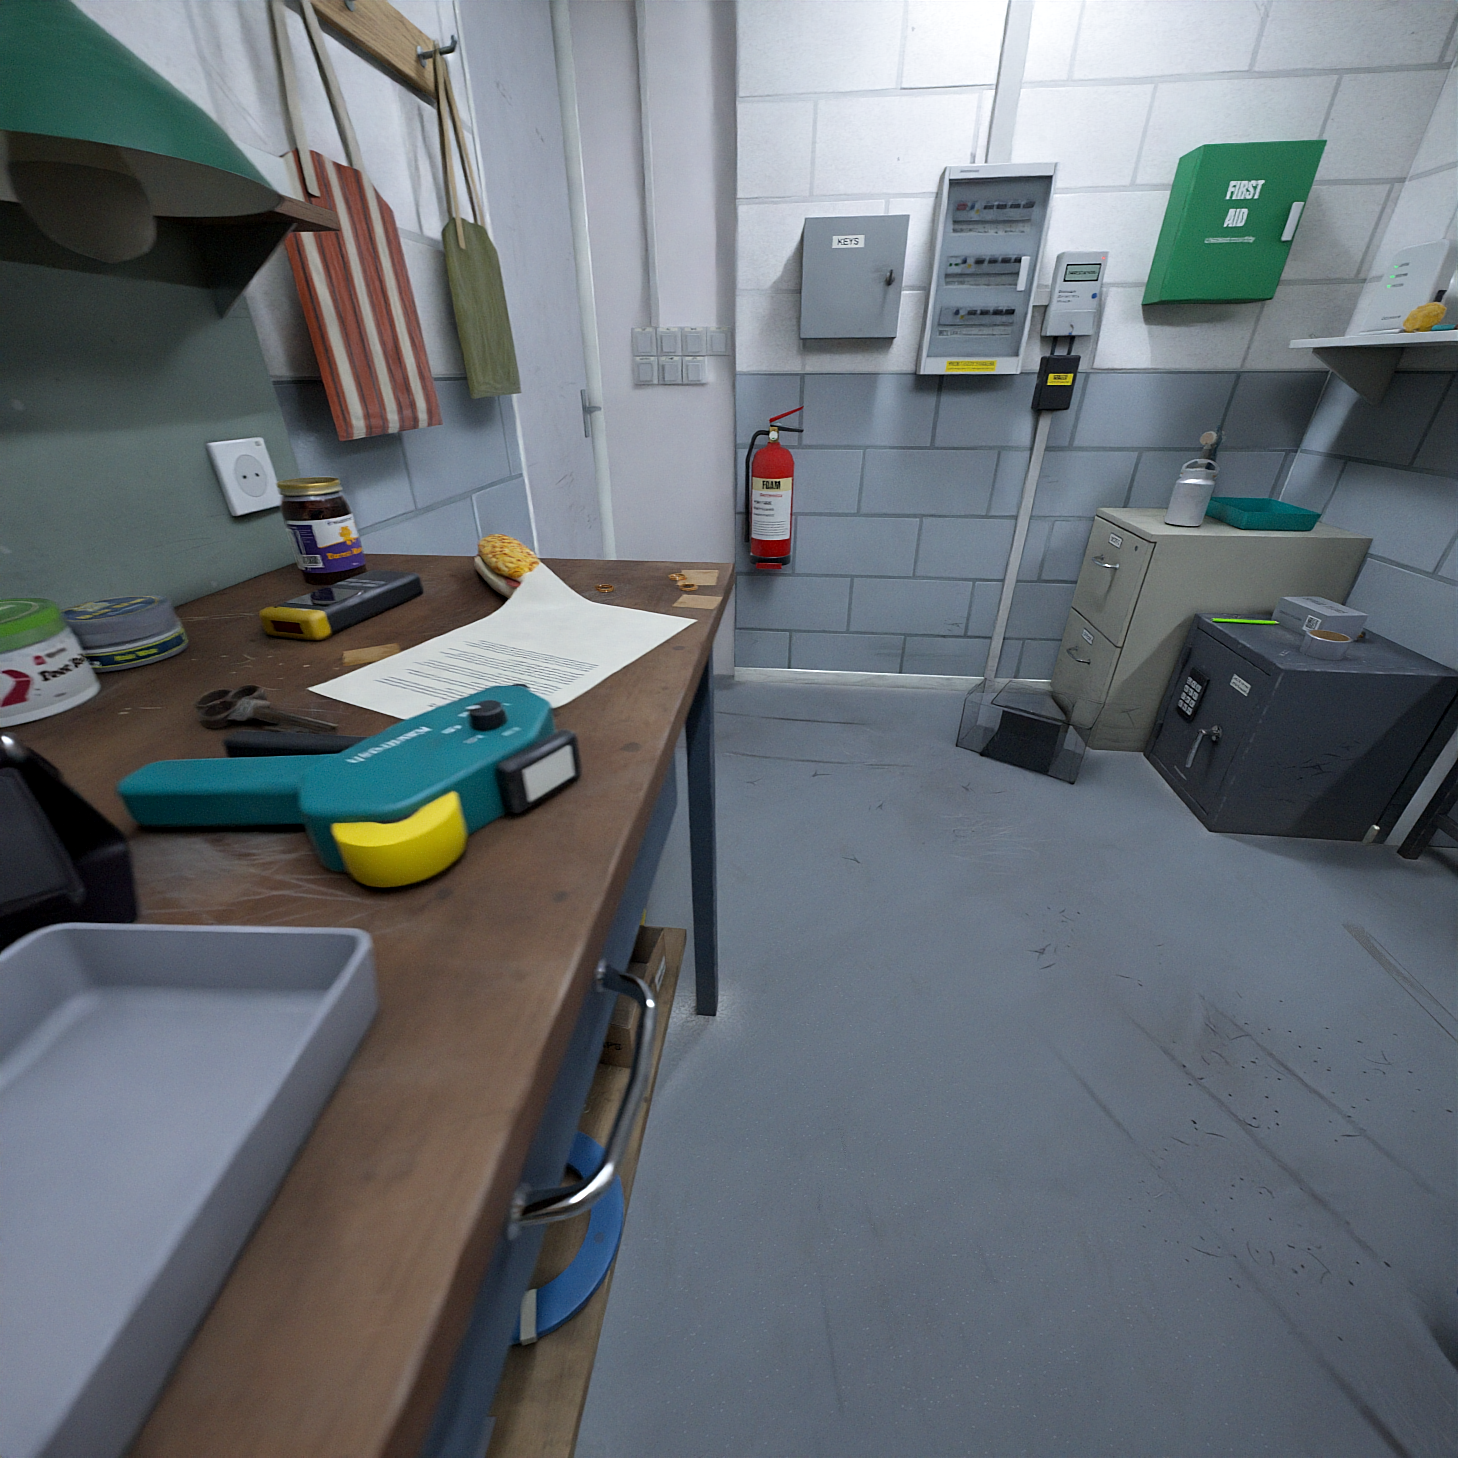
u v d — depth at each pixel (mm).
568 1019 286
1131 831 1810
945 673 2590
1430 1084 1168
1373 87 1670
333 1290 189
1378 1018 1287
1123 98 1733
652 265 2064
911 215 1903
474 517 1449
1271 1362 843
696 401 2256
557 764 396
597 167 1972
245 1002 269
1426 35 1616
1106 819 1858
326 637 648
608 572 860
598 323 2174
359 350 951
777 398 2180
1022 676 2557
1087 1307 893
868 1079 1181
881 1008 1312
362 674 570
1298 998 1328
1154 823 1841
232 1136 223
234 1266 194
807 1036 1258
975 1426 793
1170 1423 795
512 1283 290
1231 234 1747
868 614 2507
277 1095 203
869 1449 777
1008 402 2106
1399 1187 1022
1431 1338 863
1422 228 1693
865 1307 894
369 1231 202
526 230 1724
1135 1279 920
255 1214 198
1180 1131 1098
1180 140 1760
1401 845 1713
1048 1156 1064
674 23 1798
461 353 1357
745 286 2036
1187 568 1880
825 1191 1021
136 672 580
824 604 2509
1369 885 1617
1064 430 2127
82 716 506
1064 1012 1302
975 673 2575
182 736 477
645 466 2381
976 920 1521
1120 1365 841
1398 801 1688
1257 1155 1064
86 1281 188
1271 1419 797
